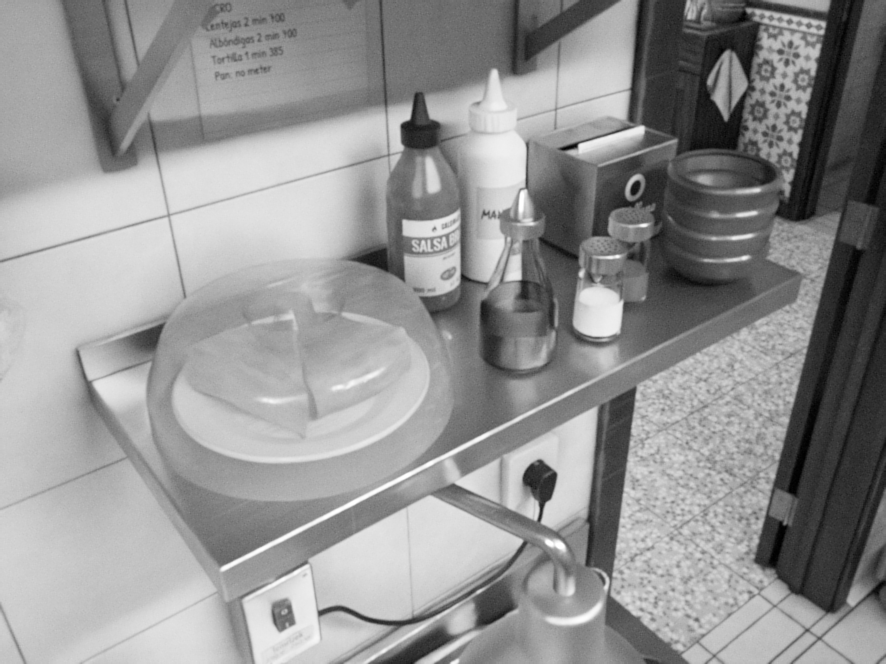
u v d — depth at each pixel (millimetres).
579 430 1145
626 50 893
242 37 635
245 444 577
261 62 652
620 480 1239
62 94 577
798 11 3887
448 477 600
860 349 1889
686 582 2336
